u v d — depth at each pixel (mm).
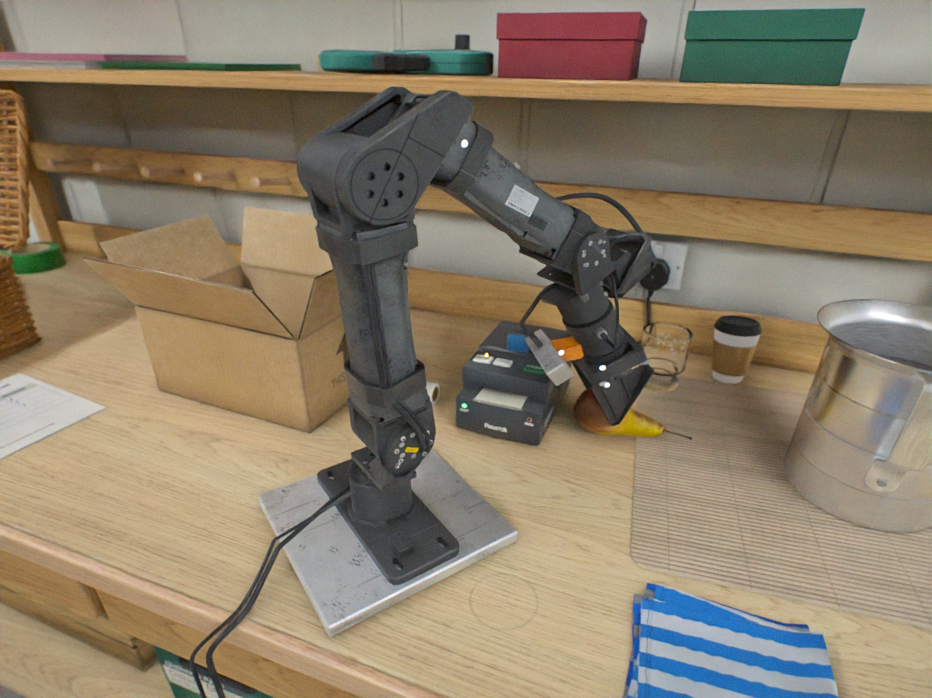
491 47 911
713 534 602
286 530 583
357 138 411
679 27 811
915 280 848
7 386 855
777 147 833
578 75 686
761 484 675
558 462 711
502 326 837
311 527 587
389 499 561
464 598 529
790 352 920
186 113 1180
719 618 496
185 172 1193
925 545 592
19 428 759
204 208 1280
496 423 735
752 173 860
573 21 659
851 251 820
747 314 928
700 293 971
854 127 790
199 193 1265
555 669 468
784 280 913
